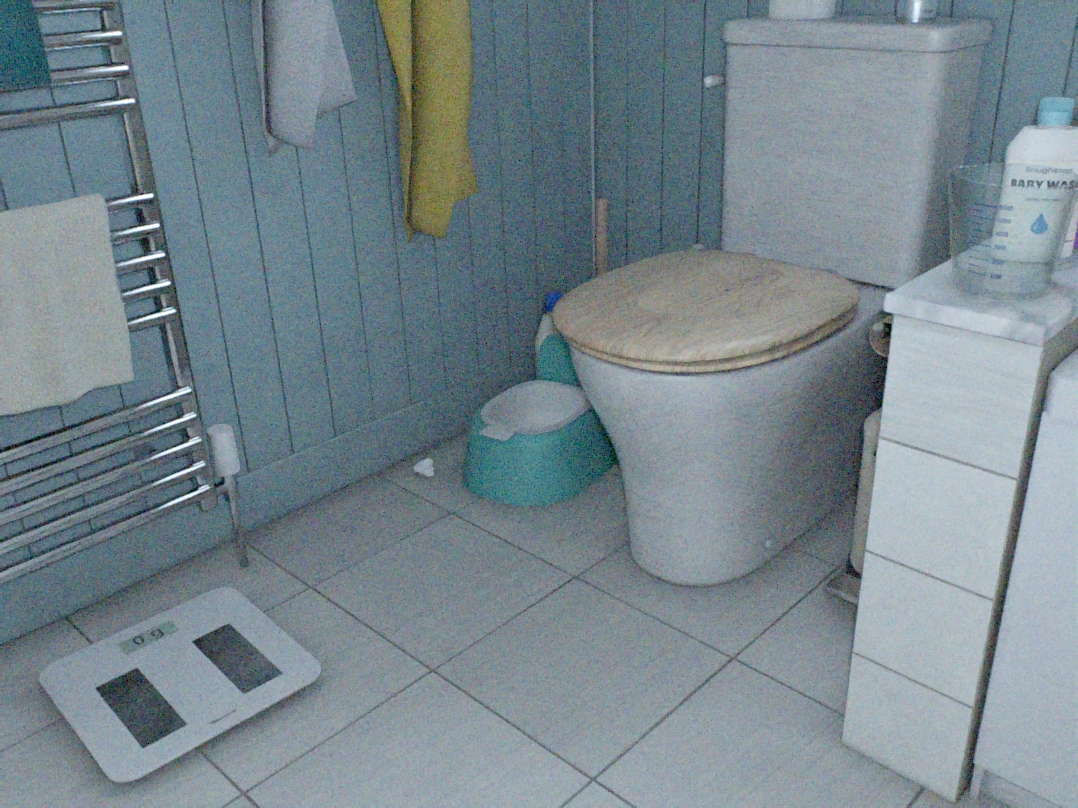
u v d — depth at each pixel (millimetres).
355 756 1263
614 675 1386
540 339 2090
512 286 2084
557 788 1205
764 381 1341
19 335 1269
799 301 1410
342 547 1706
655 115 2022
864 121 1520
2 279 1232
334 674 1407
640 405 1357
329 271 1738
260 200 1603
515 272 2079
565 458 1816
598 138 2146
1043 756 1072
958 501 1031
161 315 1413
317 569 1648
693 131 1970
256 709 1311
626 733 1284
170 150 1473
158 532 1627
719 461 1424
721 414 1350
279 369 1724
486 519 1774
